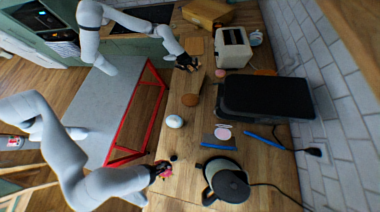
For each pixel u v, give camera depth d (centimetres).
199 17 109.8
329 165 42.0
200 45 106.9
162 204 61.6
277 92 47.5
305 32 59.0
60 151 29.8
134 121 178.2
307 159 51.6
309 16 56.8
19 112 34.0
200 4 113.8
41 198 151.8
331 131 43.1
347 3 23.1
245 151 65.3
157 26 66.4
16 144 156.2
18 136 164.7
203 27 116.1
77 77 248.2
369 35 19.1
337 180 38.7
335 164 40.2
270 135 66.2
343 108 39.9
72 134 78.6
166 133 79.4
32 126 45.3
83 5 49.0
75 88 234.9
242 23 110.1
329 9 24.2
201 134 74.6
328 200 40.1
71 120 98.4
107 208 132.5
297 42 64.5
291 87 47.1
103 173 28.3
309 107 42.5
